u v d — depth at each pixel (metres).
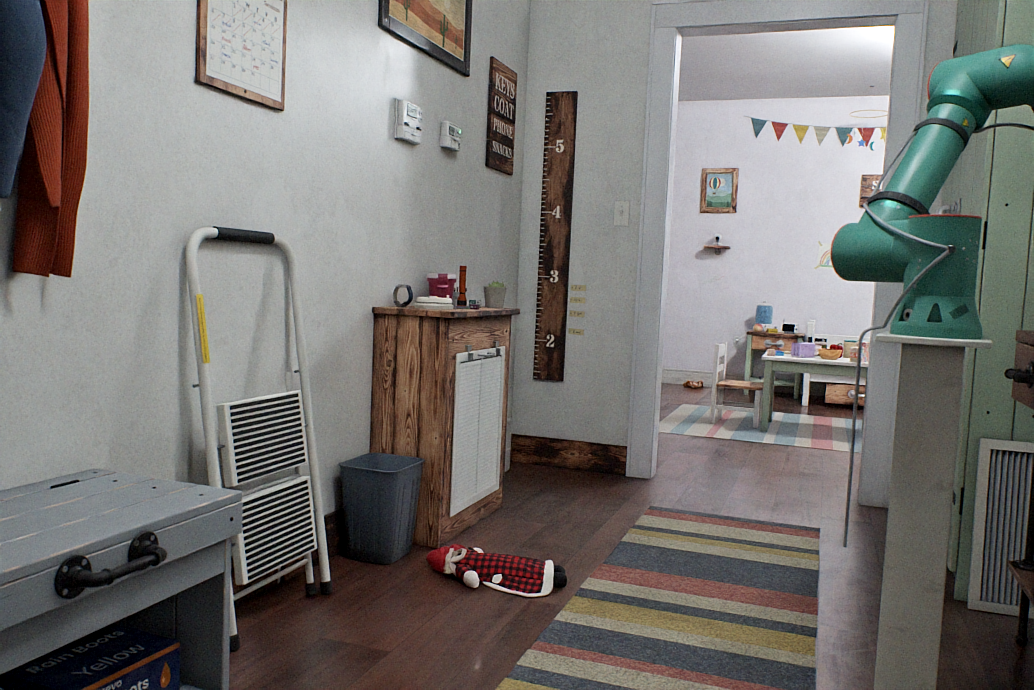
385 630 2.144
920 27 3.470
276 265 2.325
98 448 1.792
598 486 3.773
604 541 2.970
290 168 2.355
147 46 1.842
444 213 3.306
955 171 3.051
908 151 1.681
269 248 2.291
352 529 2.640
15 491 1.577
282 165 2.320
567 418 4.097
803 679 1.970
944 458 1.489
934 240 1.474
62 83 1.512
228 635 1.670
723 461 4.447
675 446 4.806
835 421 6.009
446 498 2.842
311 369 2.520
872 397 3.612
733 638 2.185
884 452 3.608
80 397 1.740
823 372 5.302
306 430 2.353
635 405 3.964
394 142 2.896
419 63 3.026
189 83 1.969
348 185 2.641
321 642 2.058
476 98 3.519
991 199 2.452
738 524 3.250
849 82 6.823
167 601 1.699
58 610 1.286
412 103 2.998
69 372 1.710
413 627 2.170
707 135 7.733
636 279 3.943
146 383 1.907
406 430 2.823
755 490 3.832
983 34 2.646
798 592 2.542
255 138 2.205
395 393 2.829
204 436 2.018
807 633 2.238
